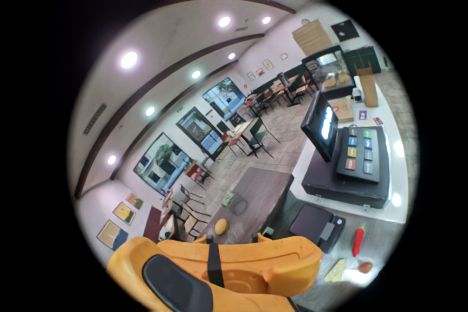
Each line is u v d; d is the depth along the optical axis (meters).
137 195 3.297
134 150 3.249
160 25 0.562
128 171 3.119
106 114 0.951
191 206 3.546
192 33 1.149
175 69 1.726
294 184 0.667
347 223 0.318
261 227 0.386
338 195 0.378
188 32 1.060
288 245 0.115
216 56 2.858
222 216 0.556
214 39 1.791
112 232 1.106
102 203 1.366
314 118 0.349
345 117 0.619
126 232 1.488
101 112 0.803
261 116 4.949
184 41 1.228
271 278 0.063
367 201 0.266
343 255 0.241
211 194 3.212
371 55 1.065
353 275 0.148
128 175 3.117
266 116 4.591
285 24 2.203
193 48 1.637
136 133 2.661
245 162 3.180
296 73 3.793
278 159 2.357
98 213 1.054
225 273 0.067
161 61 1.281
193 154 4.572
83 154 0.717
